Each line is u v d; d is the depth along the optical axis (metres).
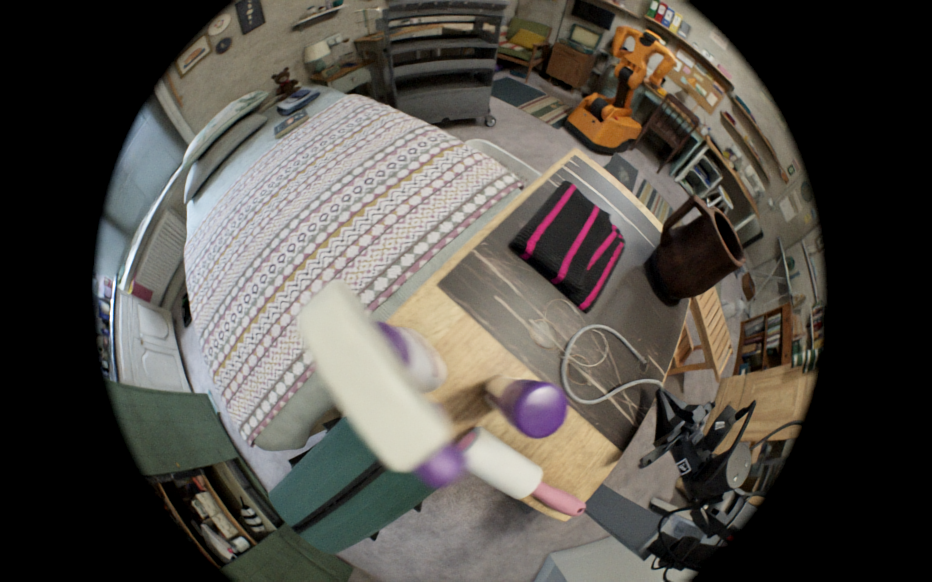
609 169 0.925
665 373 0.291
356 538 0.281
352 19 0.778
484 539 0.775
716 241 0.187
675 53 0.644
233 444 0.792
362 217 0.606
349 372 0.066
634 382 0.255
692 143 1.252
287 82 0.808
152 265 0.604
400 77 0.989
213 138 0.573
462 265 0.328
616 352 0.300
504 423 0.270
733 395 0.797
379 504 0.315
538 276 0.329
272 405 0.442
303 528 0.255
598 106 1.255
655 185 1.586
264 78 0.731
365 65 1.072
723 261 0.184
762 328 0.863
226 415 0.849
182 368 0.793
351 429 0.367
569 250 0.323
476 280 0.323
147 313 0.559
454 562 0.703
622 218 0.376
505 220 0.354
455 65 0.989
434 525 0.802
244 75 0.565
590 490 0.235
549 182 0.386
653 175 1.635
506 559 0.713
